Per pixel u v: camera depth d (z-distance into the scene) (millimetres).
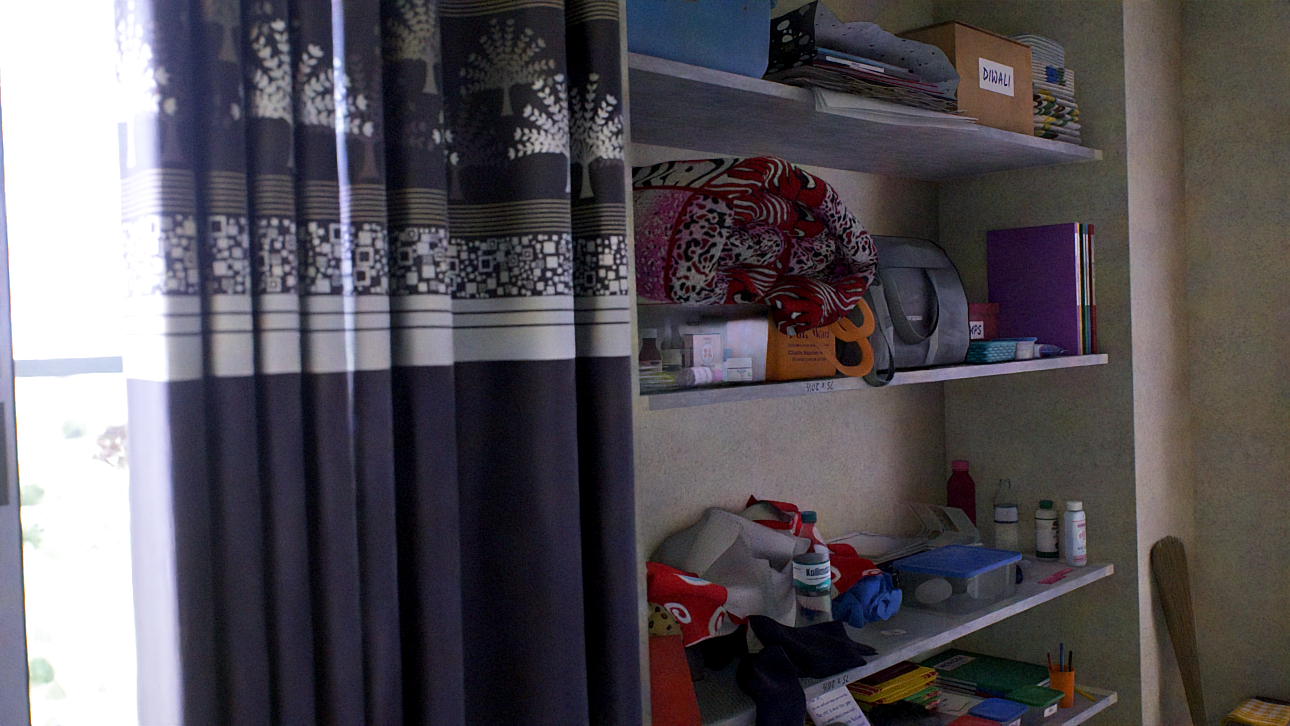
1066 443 3117
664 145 2529
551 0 1380
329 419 1160
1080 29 3042
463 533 1421
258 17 1113
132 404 1119
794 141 2538
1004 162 2996
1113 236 3001
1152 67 3091
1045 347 2846
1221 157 3180
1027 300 3045
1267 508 3132
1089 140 3037
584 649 1414
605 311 1449
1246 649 3185
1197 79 3218
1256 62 3106
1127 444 2997
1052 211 3119
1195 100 3224
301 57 1151
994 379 3263
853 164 2933
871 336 2308
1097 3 3007
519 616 1411
